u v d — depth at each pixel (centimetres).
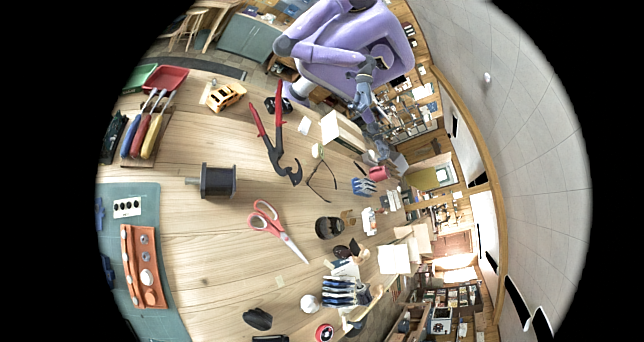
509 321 72.3
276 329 24.9
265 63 140.0
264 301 25.8
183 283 13.8
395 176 112.9
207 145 23.0
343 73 46.3
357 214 63.4
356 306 48.1
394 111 328.3
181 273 14.2
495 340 79.9
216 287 19.0
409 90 274.3
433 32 89.4
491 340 86.8
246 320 18.7
